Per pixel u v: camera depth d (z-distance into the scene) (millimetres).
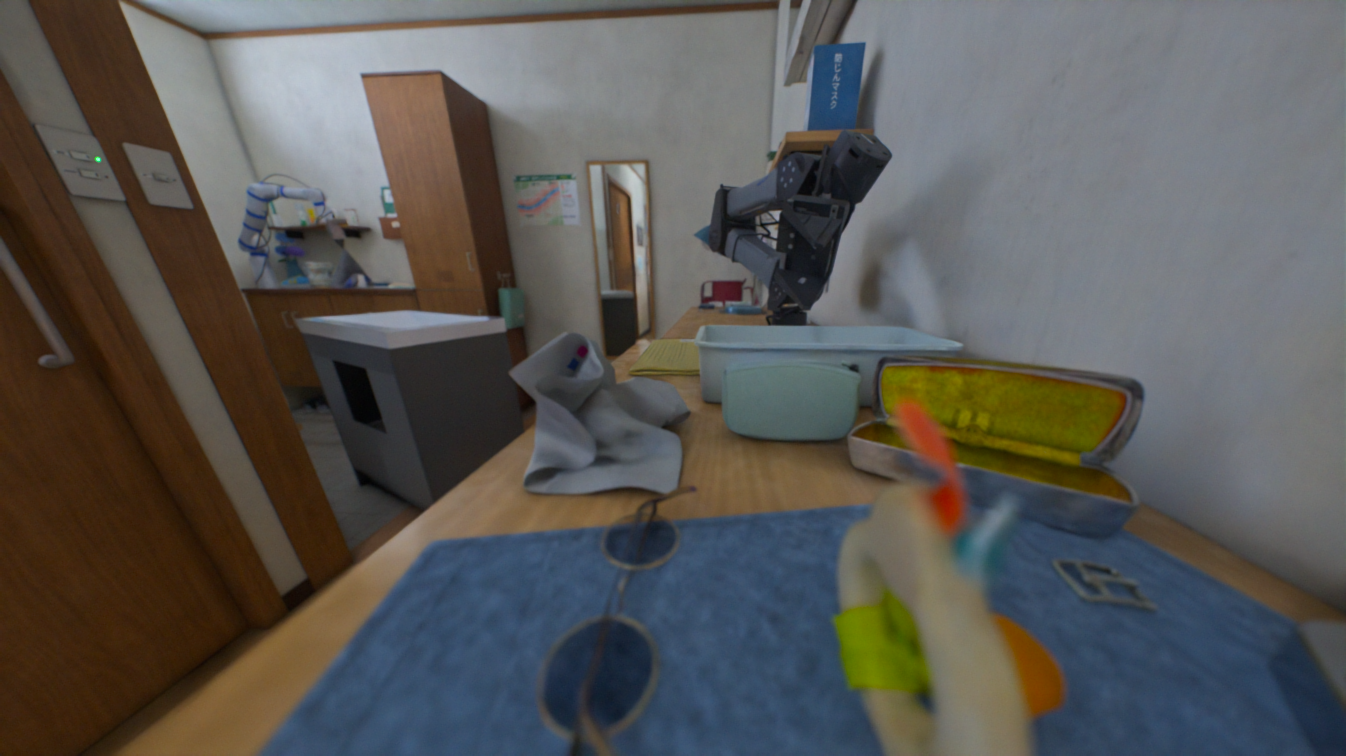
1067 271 297
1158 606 158
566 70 2245
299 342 2576
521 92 2302
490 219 2404
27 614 744
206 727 120
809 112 716
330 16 2166
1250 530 191
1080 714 119
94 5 776
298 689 131
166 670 935
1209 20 212
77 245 761
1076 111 292
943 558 83
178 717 122
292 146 2512
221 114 2414
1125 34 257
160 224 873
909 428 75
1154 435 235
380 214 2623
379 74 1982
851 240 802
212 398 974
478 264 2299
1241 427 196
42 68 722
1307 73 176
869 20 728
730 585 169
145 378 855
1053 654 138
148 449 891
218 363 980
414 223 2237
